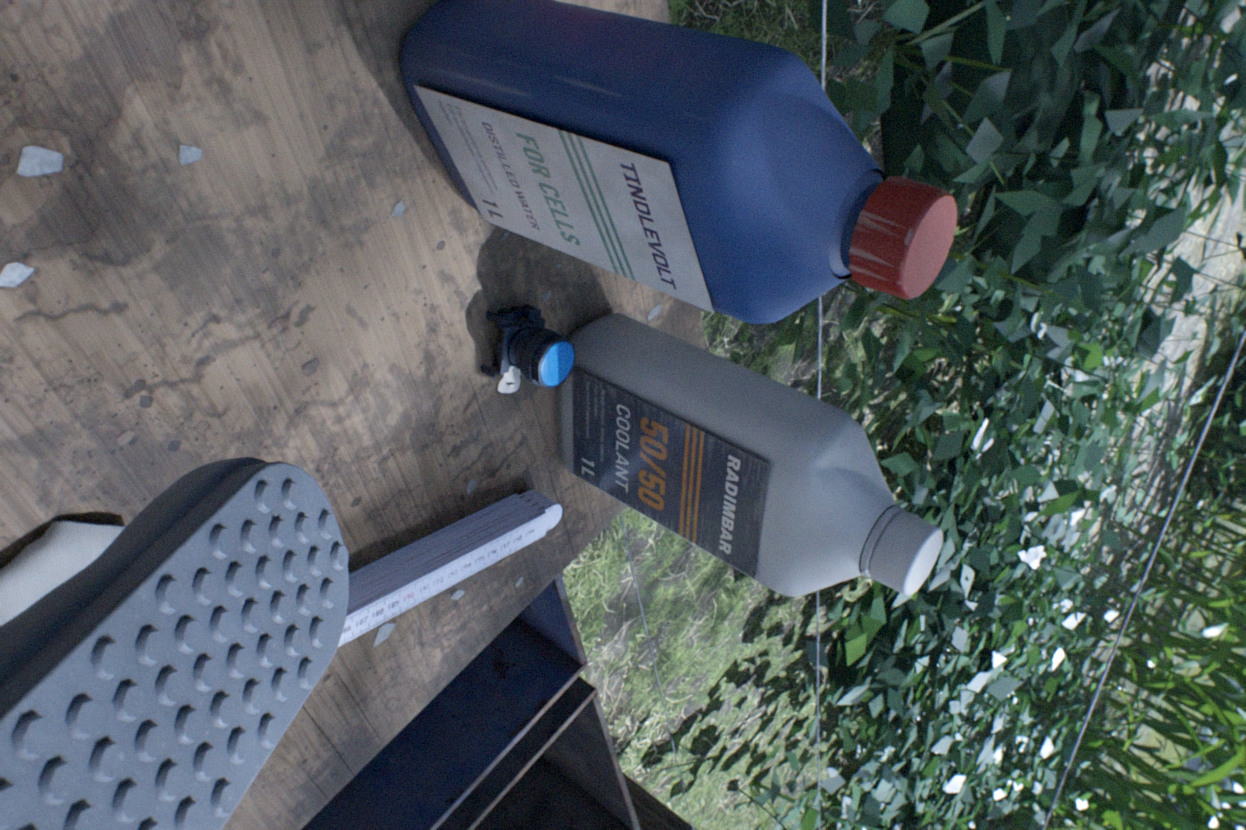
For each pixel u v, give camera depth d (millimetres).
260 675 93
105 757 73
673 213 351
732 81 321
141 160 352
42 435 364
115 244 357
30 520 373
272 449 447
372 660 558
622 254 401
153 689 79
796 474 481
